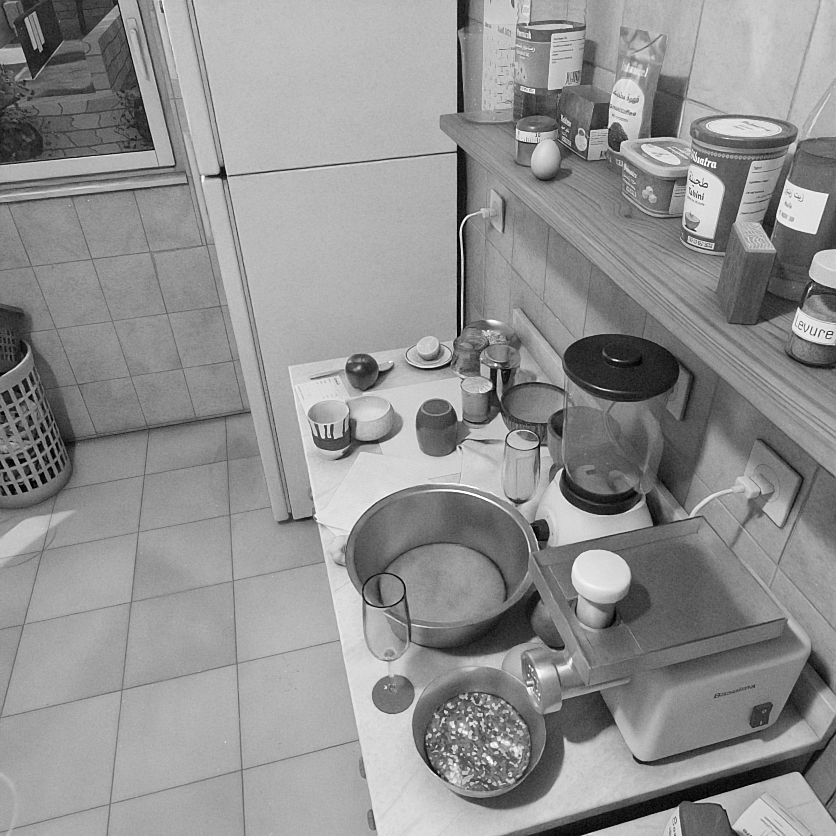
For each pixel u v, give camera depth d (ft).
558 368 4.864
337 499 4.109
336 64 5.337
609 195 3.031
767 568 3.093
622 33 3.071
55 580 7.462
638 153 2.843
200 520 8.138
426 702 2.851
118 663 6.601
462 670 2.920
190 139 7.263
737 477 3.194
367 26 5.241
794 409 1.737
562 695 2.577
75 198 7.721
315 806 5.483
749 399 1.891
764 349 1.961
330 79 5.387
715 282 2.312
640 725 2.629
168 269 8.427
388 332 6.808
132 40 6.966
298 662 6.544
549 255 4.844
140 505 8.375
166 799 5.565
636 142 2.972
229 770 5.737
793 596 2.956
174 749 5.899
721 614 2.436
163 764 5.797
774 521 2.946
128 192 7.819
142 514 8.246
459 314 7.442
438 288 6.665
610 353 2.987
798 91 2.465
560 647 3.244
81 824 5.432
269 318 6.412
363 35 5.269
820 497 2.703
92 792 5.630
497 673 2.907
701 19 2.897
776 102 2.575
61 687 6.414
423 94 5.618
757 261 1.960
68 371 8.860
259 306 6.320
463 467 4.285
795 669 2.565
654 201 2.764
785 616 2.320
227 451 9.169
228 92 5.265
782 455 2.872
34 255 7.958
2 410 7.626
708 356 2.038
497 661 3.195
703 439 3.408
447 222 6.301
